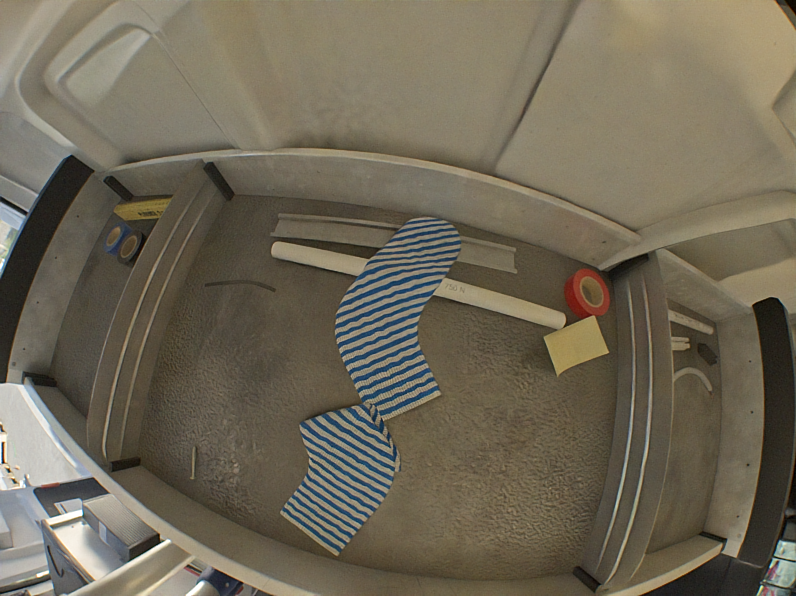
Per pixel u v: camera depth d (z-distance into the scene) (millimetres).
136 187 311
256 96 164
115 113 180
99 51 85
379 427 219
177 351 248
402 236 271
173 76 150
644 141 107
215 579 239
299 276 271
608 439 208
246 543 170
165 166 259
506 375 236
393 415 223
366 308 254
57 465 1309
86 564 211
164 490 190
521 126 152
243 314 259
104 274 286
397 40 125
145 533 406
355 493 203
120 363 191
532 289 262
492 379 235
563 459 207
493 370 238
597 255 251
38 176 221
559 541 178
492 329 250
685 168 101
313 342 250
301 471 213
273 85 166
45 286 221
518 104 149
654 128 93
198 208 264
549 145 159
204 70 125
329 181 267
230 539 167
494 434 220
